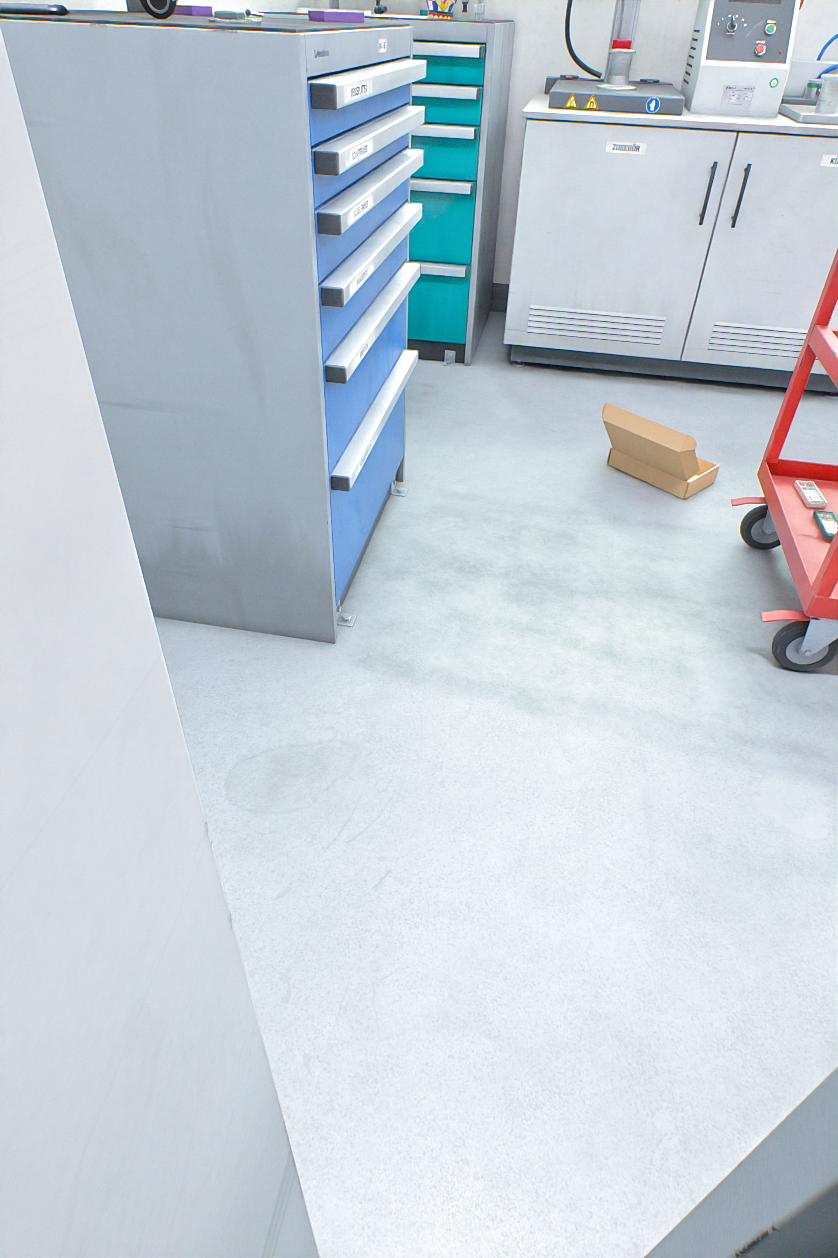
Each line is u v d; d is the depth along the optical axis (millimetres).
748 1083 925
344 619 1582
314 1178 836
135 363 1217
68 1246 121
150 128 995
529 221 2390
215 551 1437
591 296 2497
